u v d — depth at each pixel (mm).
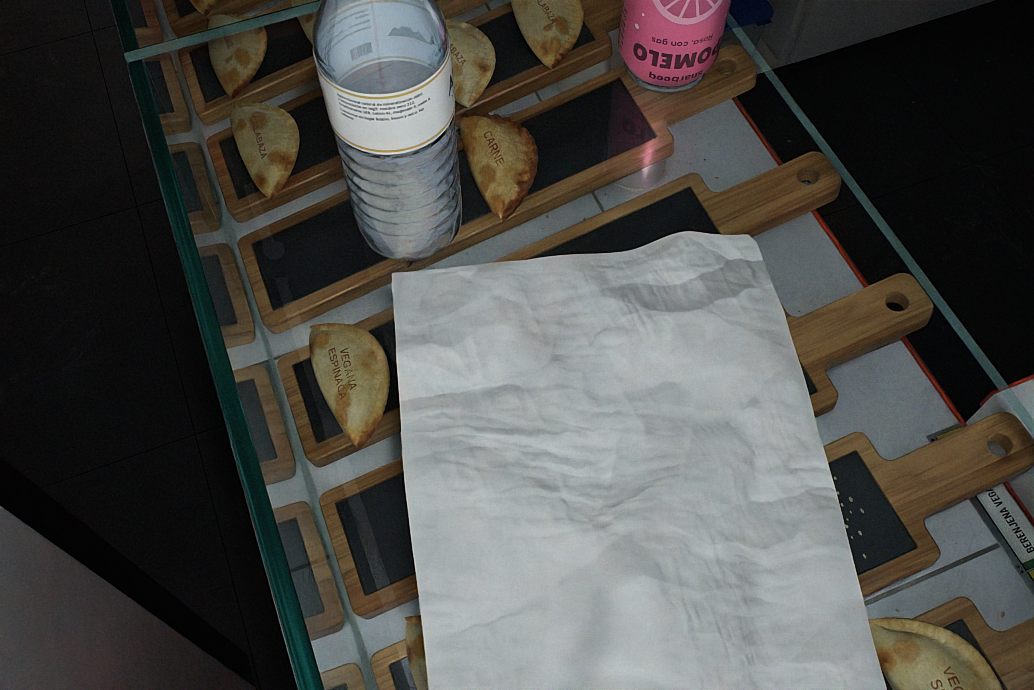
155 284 1969
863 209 2061
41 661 762
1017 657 633
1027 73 2263
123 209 2068
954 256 1998
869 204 2067
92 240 2026
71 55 2304
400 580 734
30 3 2397
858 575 678
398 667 704
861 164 2124
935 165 2122
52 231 2038
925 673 610
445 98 451
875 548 680
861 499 696
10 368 1871
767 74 2225
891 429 825
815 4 1971
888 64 2279
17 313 1935
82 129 2184
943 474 693
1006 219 2046
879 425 827
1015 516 781
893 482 697
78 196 2086
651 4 547
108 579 1018
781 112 2203
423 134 455
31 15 2375
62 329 1915
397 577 734
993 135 2165
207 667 1288
